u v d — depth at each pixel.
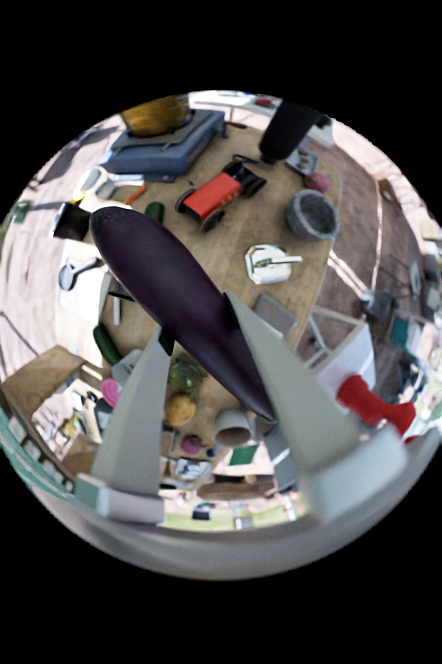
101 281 0.321
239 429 0.483
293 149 0.142
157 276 0.077
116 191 0.243
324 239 0.247
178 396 0.395
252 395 0.101
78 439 0.472
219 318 0.089
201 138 0.161
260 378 0.099
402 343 0.840
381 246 1.009
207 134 0.160
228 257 0.337
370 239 0.993
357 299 1.212
